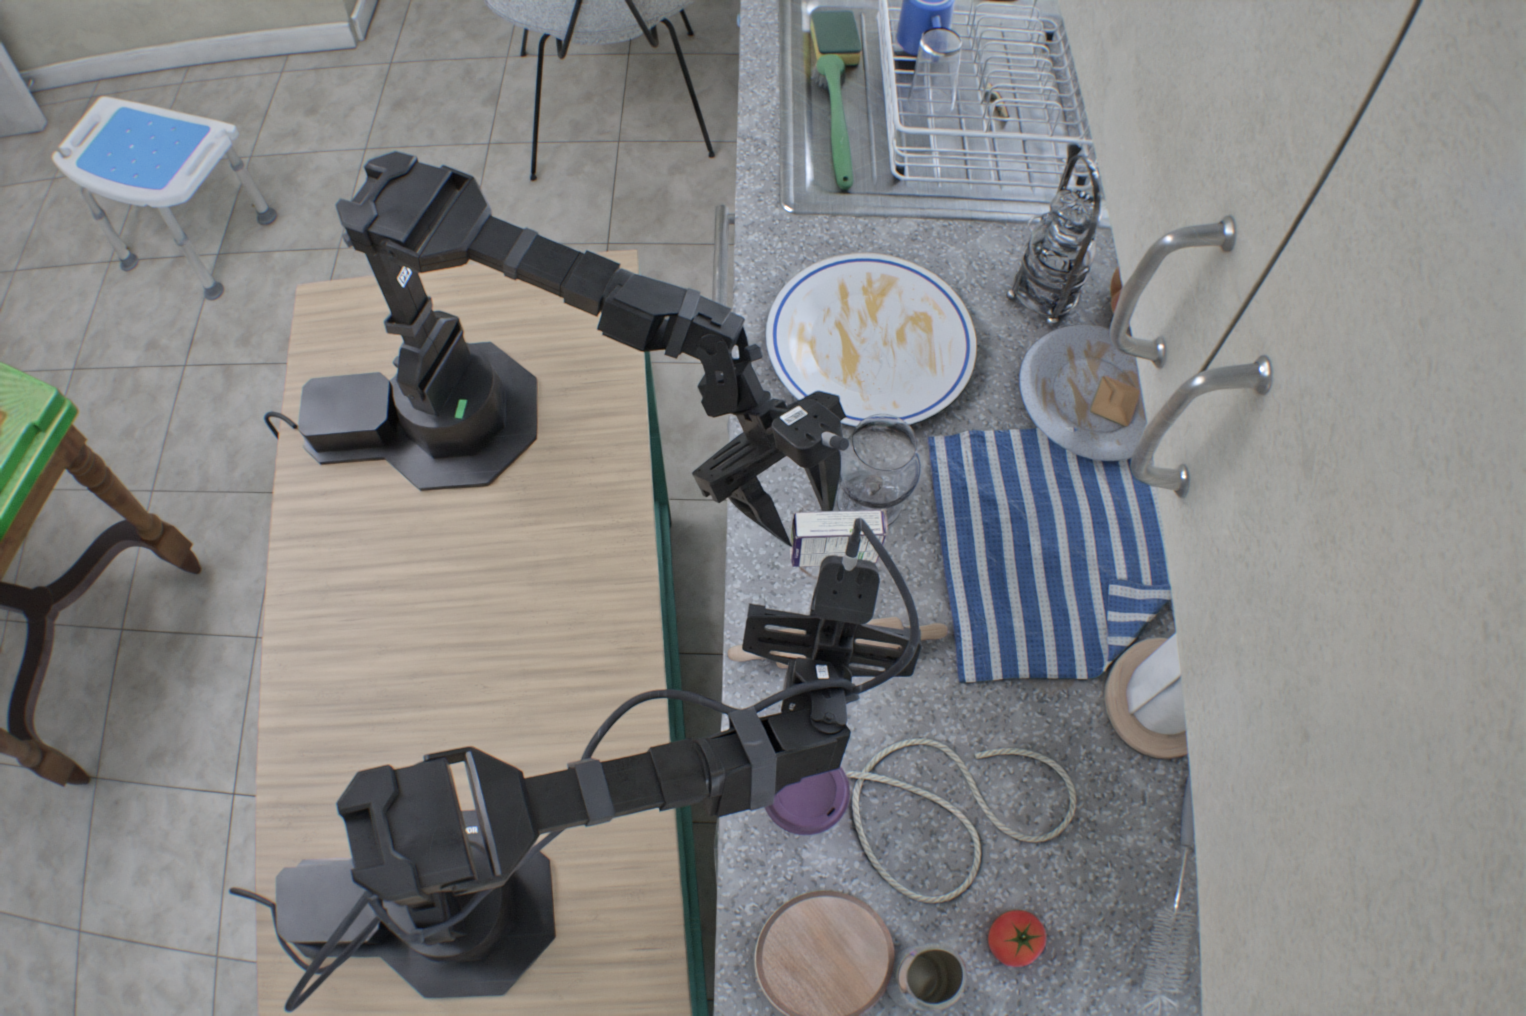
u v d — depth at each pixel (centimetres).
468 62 285.2
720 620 219.9
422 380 124.4
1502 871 31.1
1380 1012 37.8
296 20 279.6
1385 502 42.1
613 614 127.7
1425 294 38.4
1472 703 34.7
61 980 187.0
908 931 110.2
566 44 225.0
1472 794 34.0
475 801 78.4
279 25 280.7
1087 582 125.5
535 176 265.7
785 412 94.8
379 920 105.1
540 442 136.9
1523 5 27.8
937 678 121.5
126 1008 185.7
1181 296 66.0
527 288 146.5
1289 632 51.0
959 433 133.1
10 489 151.6
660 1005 109.8
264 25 280.2
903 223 147.4
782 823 104.5
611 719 85.2
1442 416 37.5
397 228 95.9
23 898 193.7
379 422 132.1
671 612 206.2
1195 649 63.3
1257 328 55.0
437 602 128.3
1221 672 59.3
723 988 108.0
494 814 76.8
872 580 87.4
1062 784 116.4
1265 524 54.2
